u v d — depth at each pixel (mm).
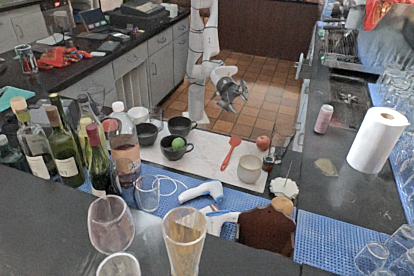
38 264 600
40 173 907
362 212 953
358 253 821
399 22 1617
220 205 949
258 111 3262
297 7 4120
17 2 3175
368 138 1046
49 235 656
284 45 4478
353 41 2073
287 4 4142
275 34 4432
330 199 995
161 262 615
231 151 1174
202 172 1076
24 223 680
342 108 1529
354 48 1951
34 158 869
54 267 596
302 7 4098
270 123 3068
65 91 1722
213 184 956
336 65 1857
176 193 978
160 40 2739
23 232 660
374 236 868
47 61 1770
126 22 2528
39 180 795
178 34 3105
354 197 1007
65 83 1668
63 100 1221
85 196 755
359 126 1388
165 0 3263
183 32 3222
